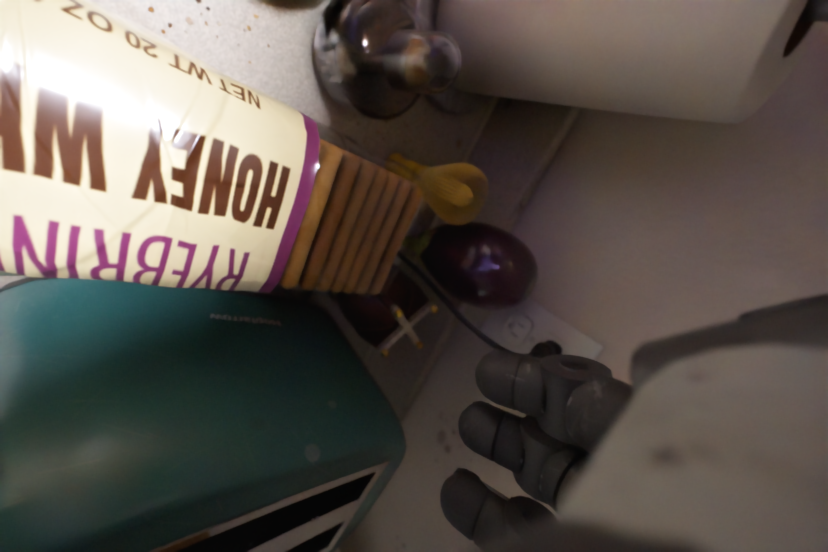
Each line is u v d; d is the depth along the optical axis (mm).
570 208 312
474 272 270
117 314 189
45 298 183
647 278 262
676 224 253
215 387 177
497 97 362
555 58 202
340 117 268
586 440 97
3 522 104
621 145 287
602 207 292
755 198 226
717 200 239
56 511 111
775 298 214
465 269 273
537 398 114
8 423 126
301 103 245
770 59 149
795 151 217
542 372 116
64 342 161
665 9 154
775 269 216
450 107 318
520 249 270
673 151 261
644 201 270
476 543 131
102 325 178
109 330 177
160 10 181
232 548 175
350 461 200
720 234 235
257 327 248
